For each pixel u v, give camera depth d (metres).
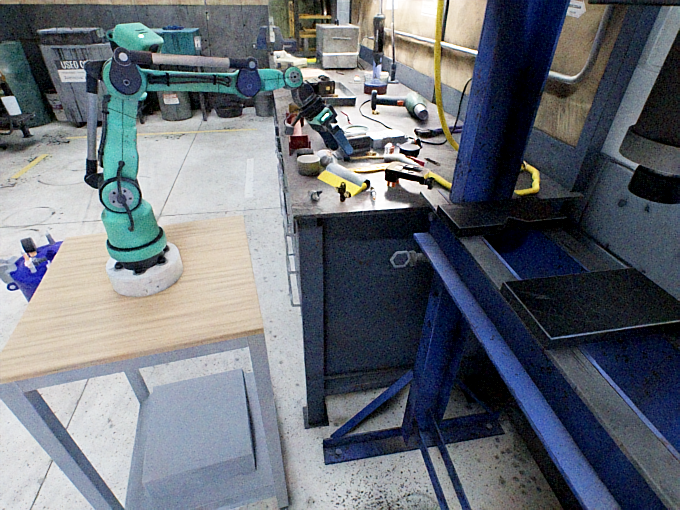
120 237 0.703
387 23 2.274
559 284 0.519
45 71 4.571
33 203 2.796
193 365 1.589
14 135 4.138
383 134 1.218
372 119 1.476
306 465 1.252
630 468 0.392
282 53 2.610
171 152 3.711
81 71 4.062
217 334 0.674
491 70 0.602
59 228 2.500
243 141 3.996
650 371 0.489
